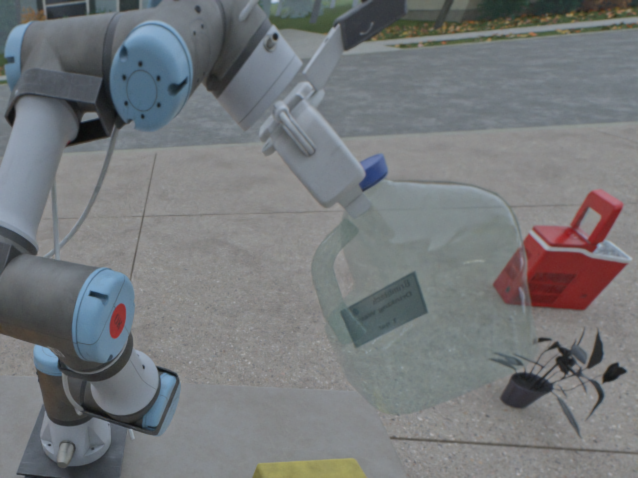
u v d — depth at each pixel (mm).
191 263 2493
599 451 1305
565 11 13662
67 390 458
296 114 326
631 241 2248
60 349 328
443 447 1358
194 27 290
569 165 3185
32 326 320
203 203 3240
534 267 1781
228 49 334
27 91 333
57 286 300
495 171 3223
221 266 2432
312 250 2486
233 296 2171
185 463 718
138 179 3858
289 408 793
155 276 2409
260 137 418
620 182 2858
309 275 2267
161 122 313
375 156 384
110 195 3579
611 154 3288
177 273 2413
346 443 720
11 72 355
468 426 1413
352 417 763
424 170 3378
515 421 1412
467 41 9917
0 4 26763
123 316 323
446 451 1346
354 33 317
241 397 826
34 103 337
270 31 331
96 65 317
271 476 618
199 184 3598
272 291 2175
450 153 3652
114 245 2786
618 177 2927
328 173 321
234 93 356
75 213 3316
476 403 1486
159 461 725
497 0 13680
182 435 765
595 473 1243
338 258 2384
